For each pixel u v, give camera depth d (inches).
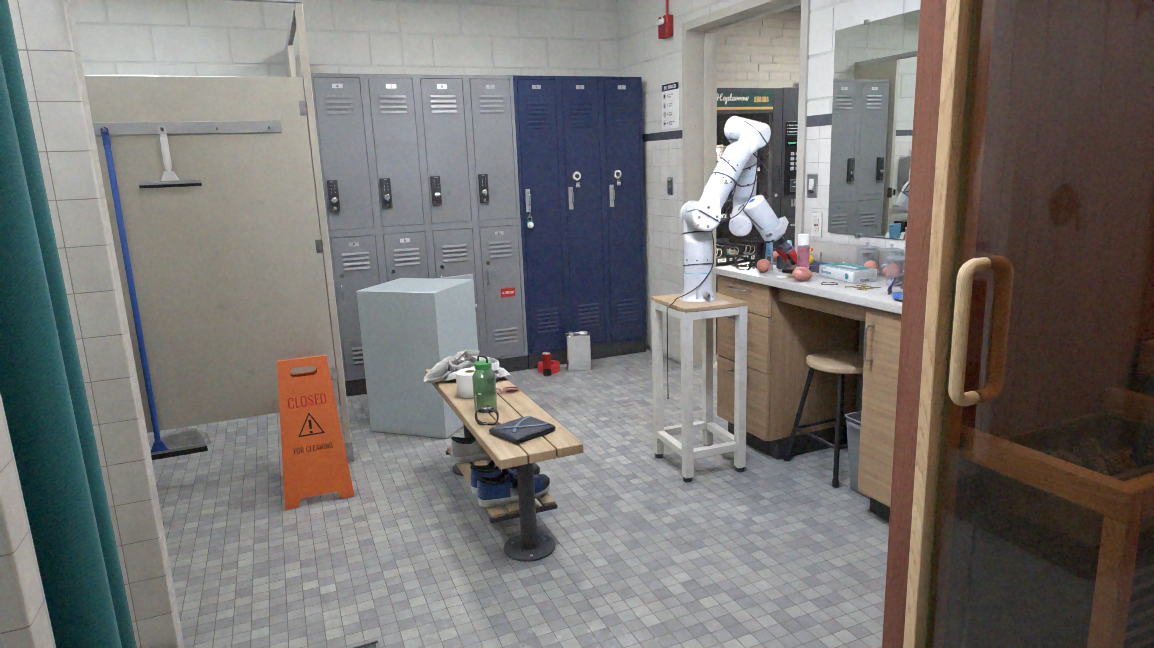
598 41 205.12
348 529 111.60
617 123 192.43
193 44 166.96
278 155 123.27
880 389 102.59
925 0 53.92
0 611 38.41
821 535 104.50
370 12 180.38
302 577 98.83
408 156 172.90
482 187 180.35
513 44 195.71
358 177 169.33
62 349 47.56
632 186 197.55
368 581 97.24
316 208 127.18
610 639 83.51
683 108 178.55
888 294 103.61
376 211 172.33
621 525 109.58
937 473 59.02
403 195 174.10
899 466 61.64
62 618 46.59
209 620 90.06
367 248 173.08
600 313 200.84
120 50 161.74
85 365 69.83
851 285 112.07
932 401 57.22
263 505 120.85
